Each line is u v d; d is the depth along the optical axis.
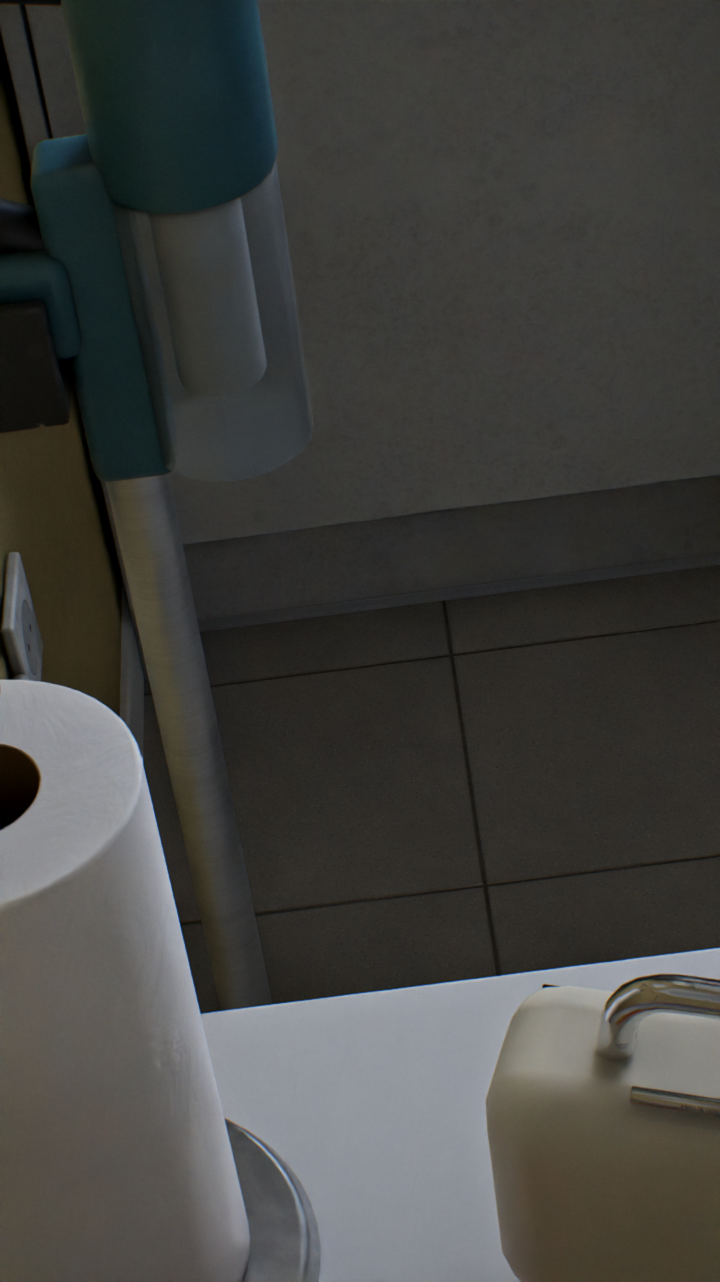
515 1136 0.746
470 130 1.910
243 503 2.126
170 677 1.392
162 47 1.112
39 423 1.242
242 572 2.256
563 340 2.041
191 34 1.112
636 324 2.036
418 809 2.076
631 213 1.967
